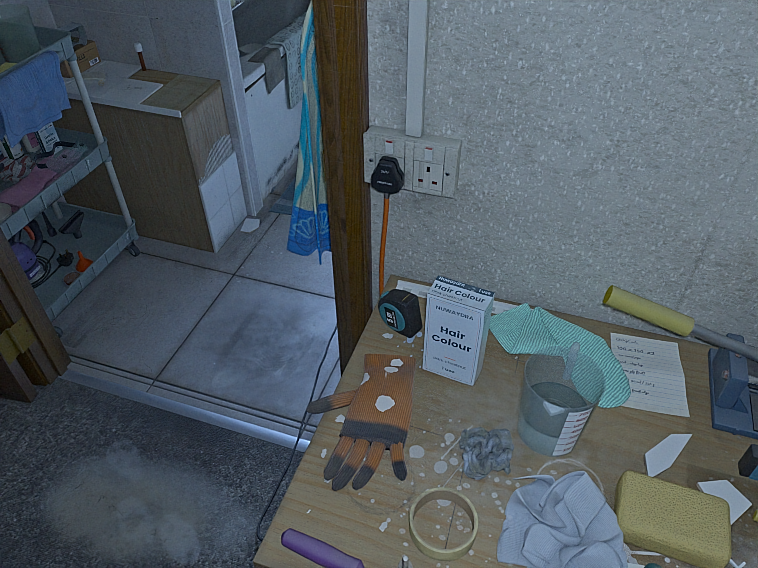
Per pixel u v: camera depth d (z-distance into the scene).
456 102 0.890
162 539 1.600
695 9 0.718
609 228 0.944
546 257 1.017
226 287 2.285
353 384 0.959
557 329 1.022
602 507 0.764
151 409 1.893
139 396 1.925
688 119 0.801
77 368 2.012
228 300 2.235
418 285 1.107
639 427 0.900
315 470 0.853
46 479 1.725
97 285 2.296
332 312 2.188
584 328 1.042
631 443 0.881
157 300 2.237
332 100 0.940
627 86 0.799
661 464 0.848
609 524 0.758
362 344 1.019
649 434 0.891
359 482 0.816
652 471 0.840
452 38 0.832
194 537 1.603
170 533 1.611
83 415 1.879
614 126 0.839
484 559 0.763
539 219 0.974
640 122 0.824
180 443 1.806
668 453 0.860
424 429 0.900
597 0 0.745
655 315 0.869
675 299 0.989
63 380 1.976
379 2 0.832
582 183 0.909
